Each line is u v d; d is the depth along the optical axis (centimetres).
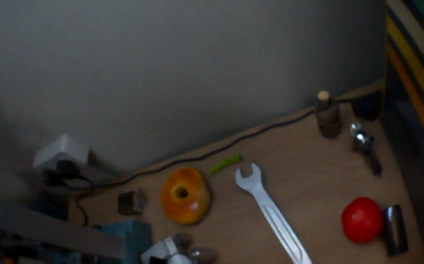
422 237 25.1
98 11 26.8
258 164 44.8
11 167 54.8
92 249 34.1
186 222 43.6
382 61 38.5
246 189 42.2
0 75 30.6
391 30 19.6
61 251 29.1
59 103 39.0
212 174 48.3
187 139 53.3
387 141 35.1
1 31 24.4
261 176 42.2
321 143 40.8
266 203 39.8
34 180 62.3
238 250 39.5
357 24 31.8
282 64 38.4
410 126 23.6
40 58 30.4
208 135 52.9
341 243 32.4
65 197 74.2
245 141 48.1
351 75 41.4
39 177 61.0
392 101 27.3
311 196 37.9
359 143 34.8
